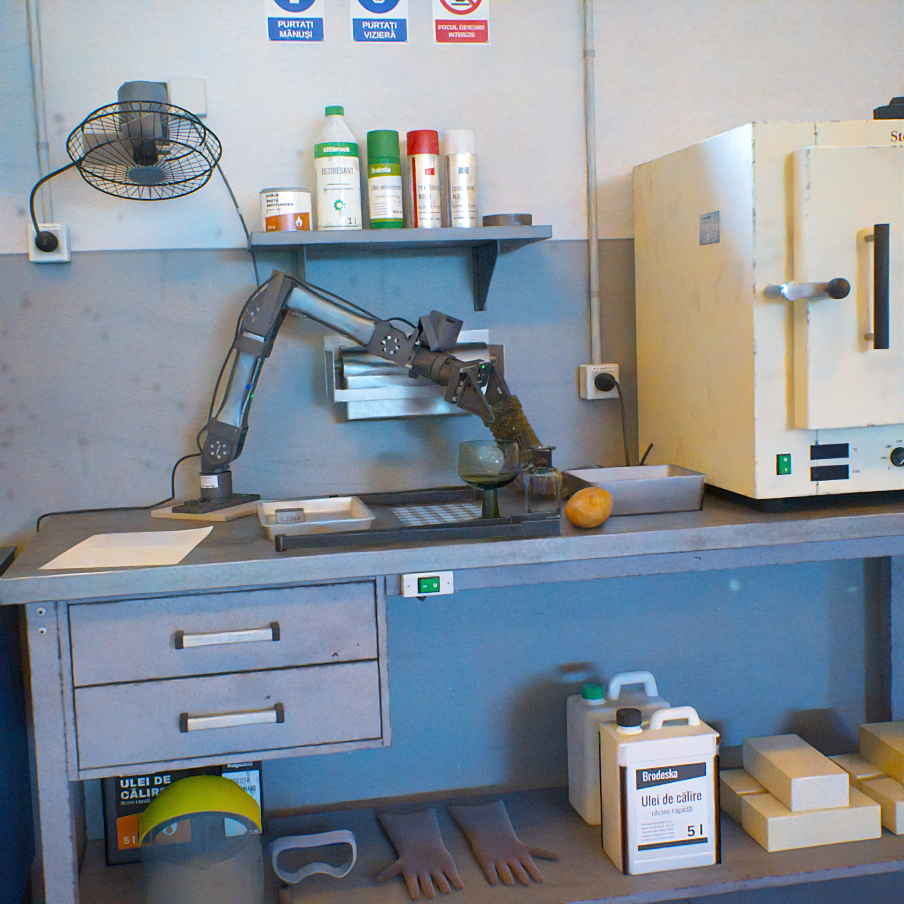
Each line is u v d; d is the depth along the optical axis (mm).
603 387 2563
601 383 2562
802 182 1993
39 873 2518
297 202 2349
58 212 2404
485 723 2675
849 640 2829
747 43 2645
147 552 1963
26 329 2413
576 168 2598
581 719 2403
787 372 2068
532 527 1970
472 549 1933
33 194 2267
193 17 2419
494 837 2332
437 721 2654
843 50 2690
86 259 2422
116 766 1889
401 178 2528
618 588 2706
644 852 2193
